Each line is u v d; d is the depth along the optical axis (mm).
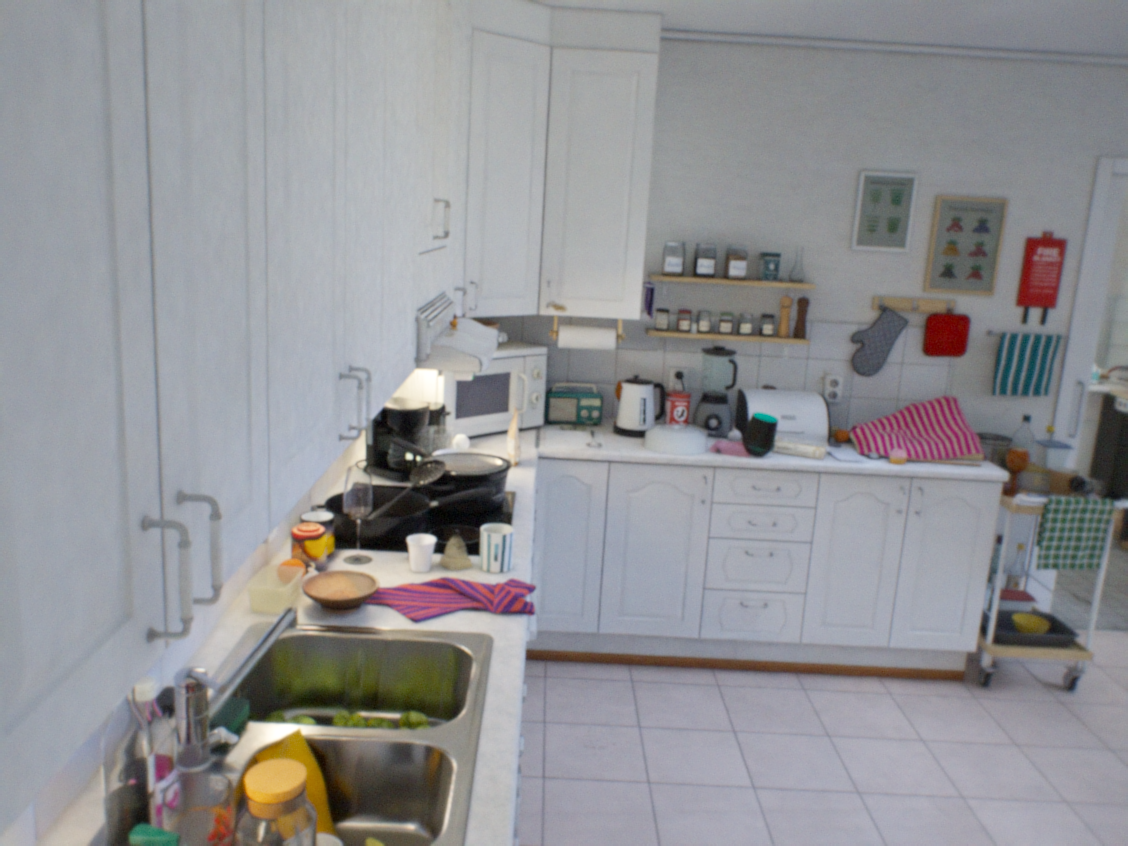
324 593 2058
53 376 600
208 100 840
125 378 703
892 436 3742
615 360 4083
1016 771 3203
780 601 3694
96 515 668
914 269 4010
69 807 1334
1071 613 4598
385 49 1678
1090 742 3417
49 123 579
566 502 3602
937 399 3894
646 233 3975
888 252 3994
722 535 3633
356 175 1488
